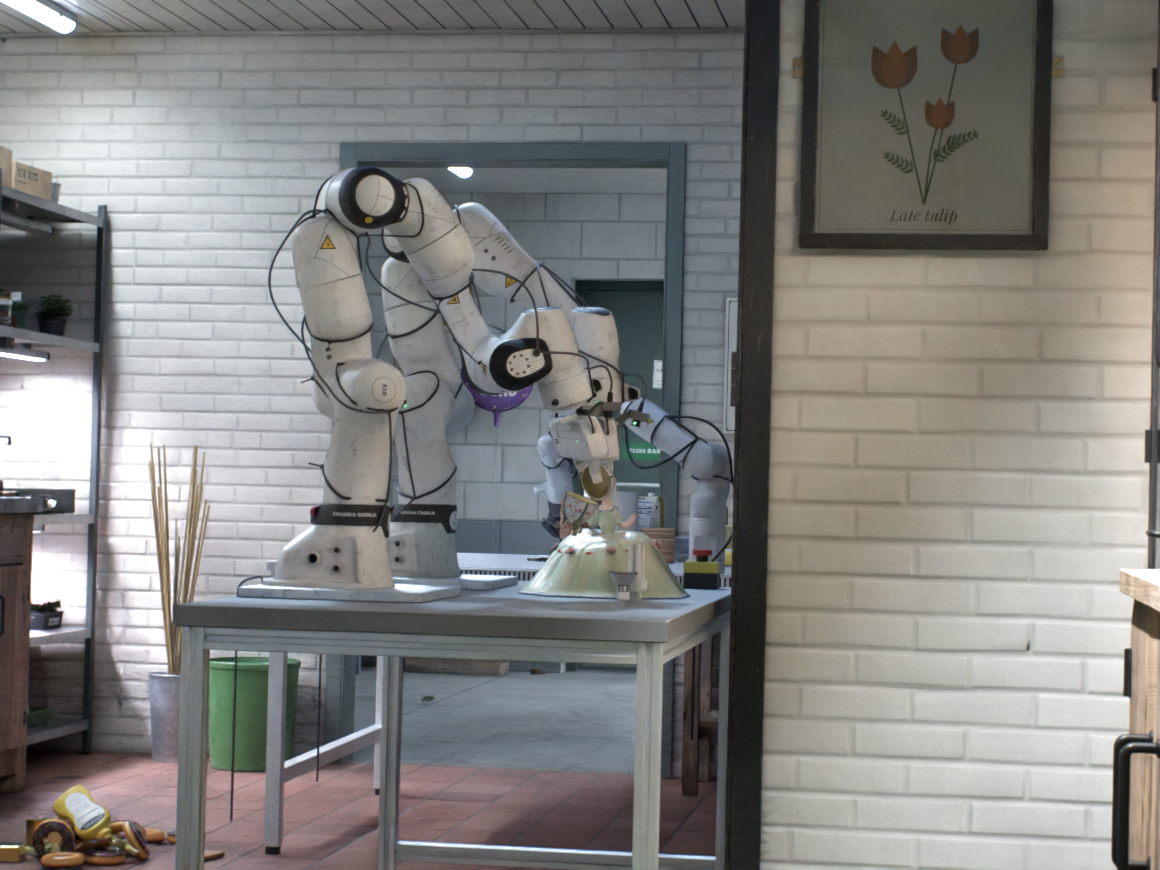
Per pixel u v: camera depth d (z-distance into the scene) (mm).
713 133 7948
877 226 4110
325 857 6055
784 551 4132
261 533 8164
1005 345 4080
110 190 8286
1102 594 4042
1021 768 4059
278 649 3567
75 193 8307
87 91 8308
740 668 4128
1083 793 4038
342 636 3552
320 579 3935
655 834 3469
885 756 4097
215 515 8193
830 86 4130
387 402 3894
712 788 7684
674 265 7947
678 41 7976
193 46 8252
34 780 7438
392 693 4884
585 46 8026
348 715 8172
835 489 4119
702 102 7958
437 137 8101
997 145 4081
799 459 4133
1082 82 4071
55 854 5797
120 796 7117
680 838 6540
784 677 4126
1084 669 4046
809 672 4119
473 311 4158
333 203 3951
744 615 4129
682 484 7934
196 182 8235
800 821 4115
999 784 4062
